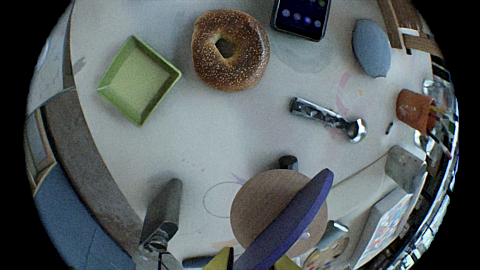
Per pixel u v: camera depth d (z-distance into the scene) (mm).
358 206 399
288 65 239
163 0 176
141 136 237
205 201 296
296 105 257
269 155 285
